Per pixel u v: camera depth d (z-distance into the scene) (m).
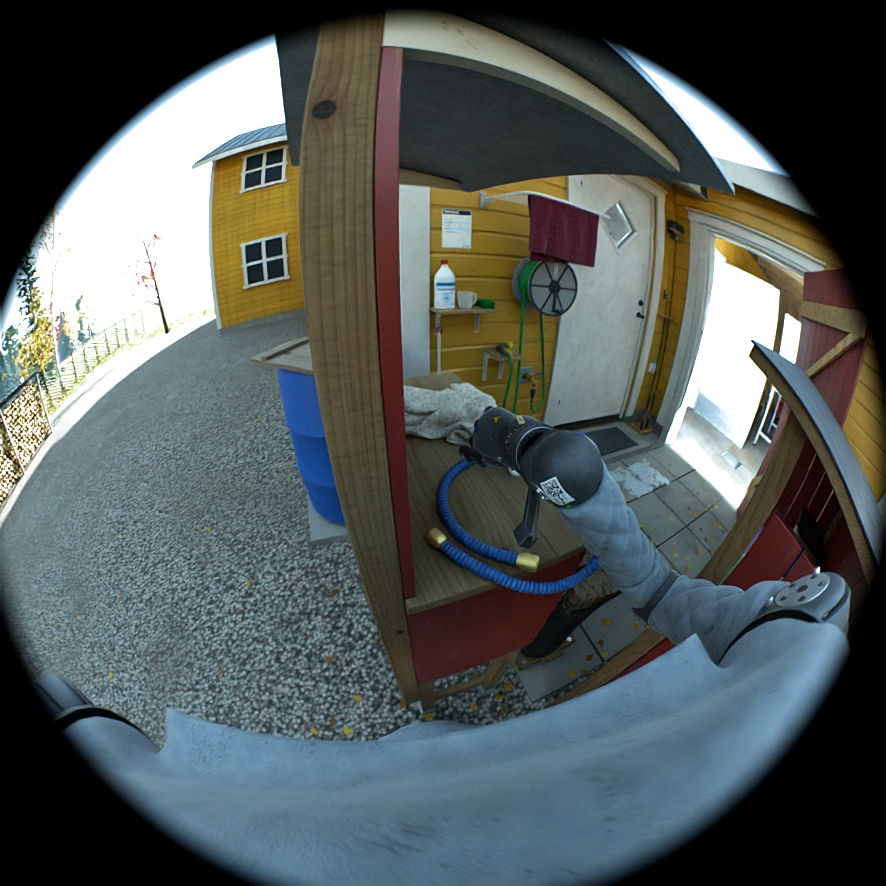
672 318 1.981
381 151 0.125
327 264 0.163
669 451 2.388
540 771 0.053
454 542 0.478
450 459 0.637
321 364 0.200
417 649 0.519
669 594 0.308
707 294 1.599
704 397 2.882
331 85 0.072
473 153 0.396
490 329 1.721
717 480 2.063
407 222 1.219
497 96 0.167
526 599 0.539
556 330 1.854
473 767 0.077
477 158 0.419
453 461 0.632
